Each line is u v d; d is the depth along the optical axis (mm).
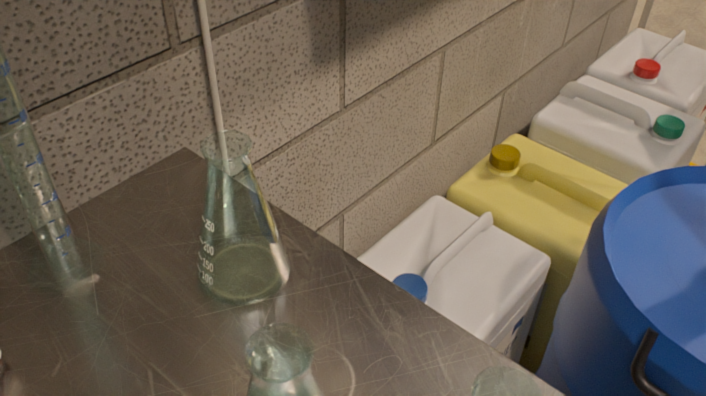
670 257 766
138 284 565
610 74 1511
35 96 568
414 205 1276
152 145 696
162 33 640
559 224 1136
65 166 625
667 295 723
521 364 1320
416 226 1125
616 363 722
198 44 680
